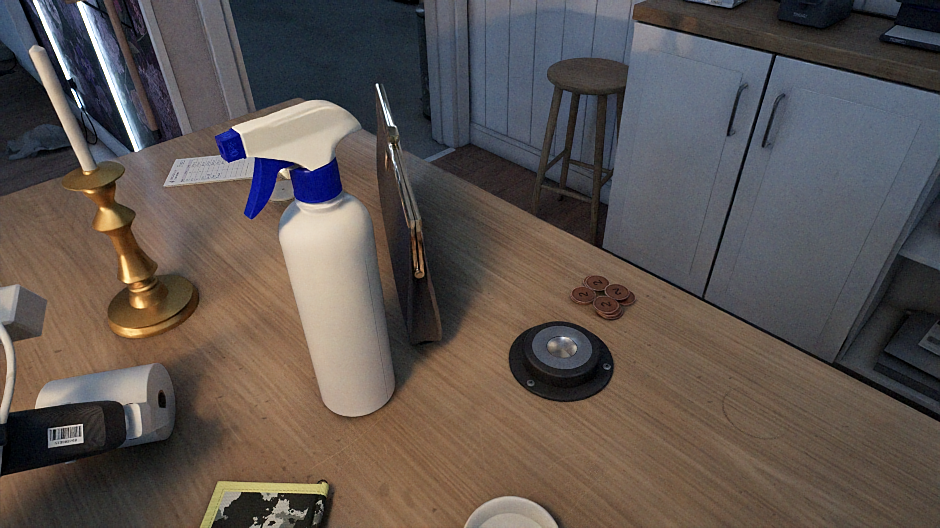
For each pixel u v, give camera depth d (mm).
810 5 1381
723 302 1808
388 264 663
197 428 490
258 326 586
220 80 1925
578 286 627
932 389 1504
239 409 505
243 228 724
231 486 431
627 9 2018
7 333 310
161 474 456
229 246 695
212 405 509
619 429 483
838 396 506
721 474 449
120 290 634
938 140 1225
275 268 660
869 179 1355
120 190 803
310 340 449
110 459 467
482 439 478
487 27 2522
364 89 3509
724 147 1582
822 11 1368
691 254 1814
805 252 1545
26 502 438
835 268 1506
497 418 494
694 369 533
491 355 551
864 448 464
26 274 658
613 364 539
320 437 481
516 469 456
